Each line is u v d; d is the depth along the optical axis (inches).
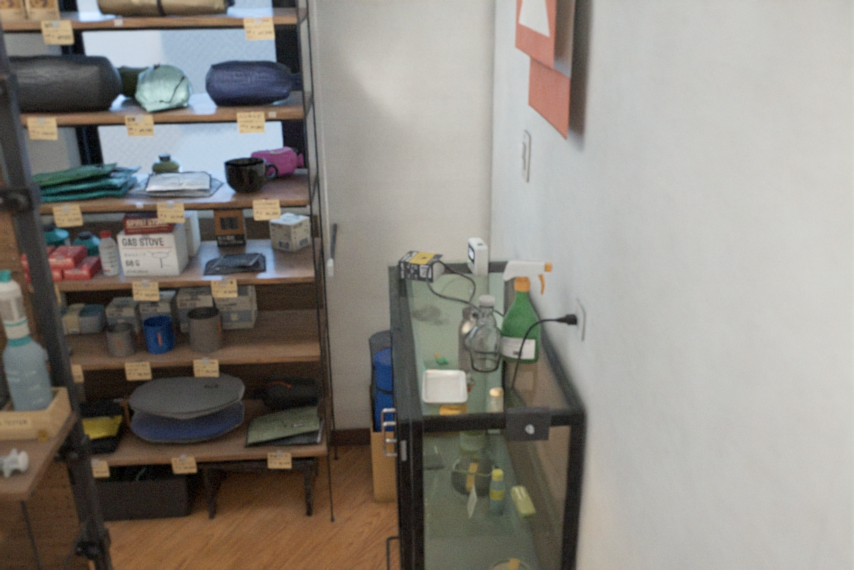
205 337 93.77
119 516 102.60
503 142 93.72
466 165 103.74
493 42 98.01
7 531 55.18
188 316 94.86
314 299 108.87
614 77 50.22
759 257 32.03
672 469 42.57
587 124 56.93
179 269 90.63
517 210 86.17
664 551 44.21
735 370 34.57
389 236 106.73
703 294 37.71
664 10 41.29
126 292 106.53
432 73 98.92
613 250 51.81
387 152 102.34
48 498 64.40
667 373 42.83
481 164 103.83
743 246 33.40
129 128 82.20
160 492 101.54
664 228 42.50
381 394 102.20
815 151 27.65
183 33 100.16
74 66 81.41
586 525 61.30
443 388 62.14
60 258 88.72
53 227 95.69
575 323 60.44
